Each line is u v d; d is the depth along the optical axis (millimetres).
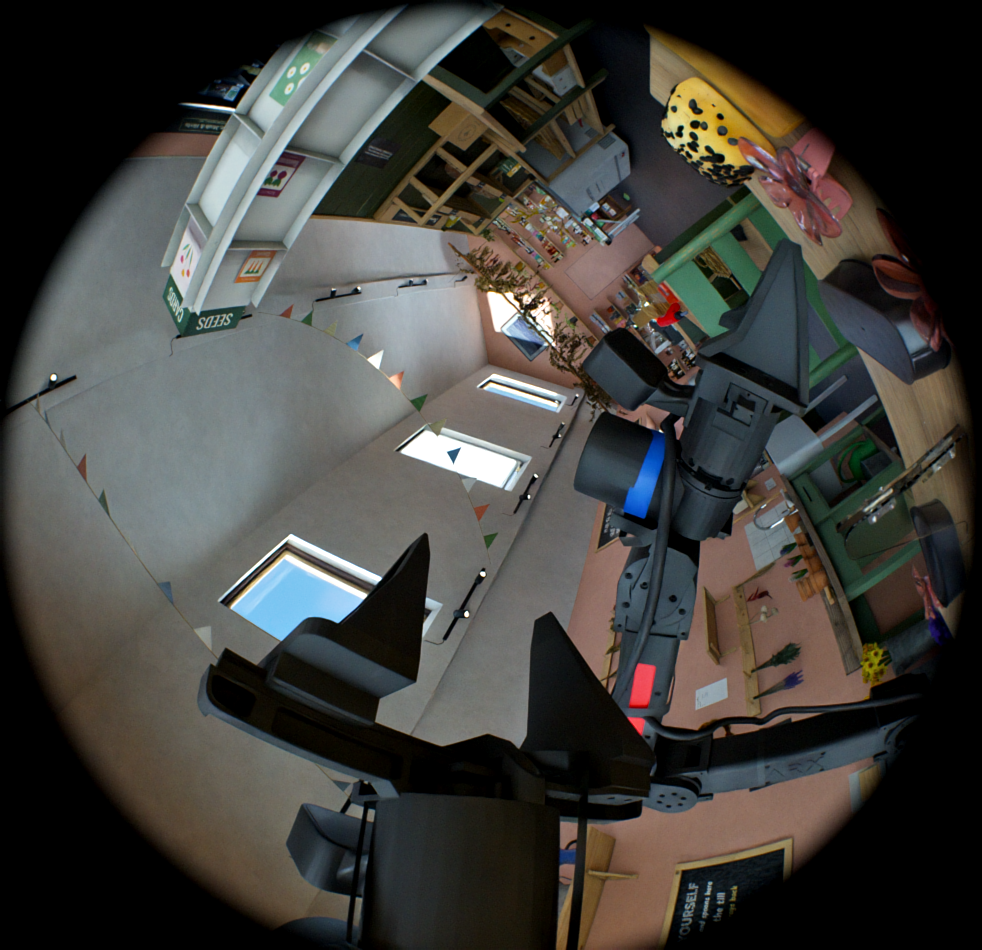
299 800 2117
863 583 1219
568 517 5560
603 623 3580
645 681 326
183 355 3195
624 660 329
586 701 155
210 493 3616
